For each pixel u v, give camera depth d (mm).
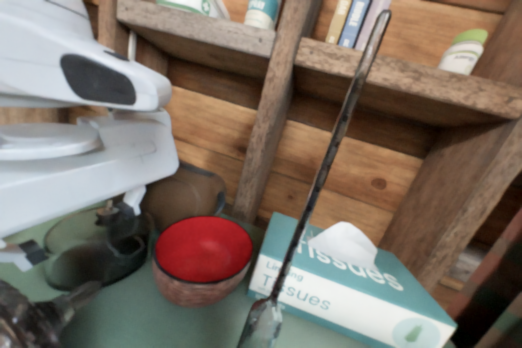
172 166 213
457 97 258
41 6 80
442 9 349
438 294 471
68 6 90
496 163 264
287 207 507
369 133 424
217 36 308
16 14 75
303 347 172
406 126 405
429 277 320
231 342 158
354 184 456
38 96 86
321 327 197
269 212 522
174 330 154
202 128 509
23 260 129
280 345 167
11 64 76
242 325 174
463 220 289
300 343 174
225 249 238
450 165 336
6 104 88
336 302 186
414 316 175
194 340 151
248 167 347
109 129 141
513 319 219
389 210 461
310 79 339
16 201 110
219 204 252
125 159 161
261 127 325
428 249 322
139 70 109
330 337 189
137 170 175
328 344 181
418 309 176
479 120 290
